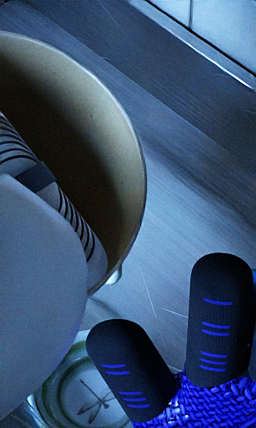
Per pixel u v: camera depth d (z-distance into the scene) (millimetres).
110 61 993
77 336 799
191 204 900
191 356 507
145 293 848
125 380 530
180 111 953
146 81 966
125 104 967
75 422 773
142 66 957
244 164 925
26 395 268
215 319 473
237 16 841
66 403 782
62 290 261
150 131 948
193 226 887
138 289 850
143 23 916
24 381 257
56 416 774
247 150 909
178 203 901
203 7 866
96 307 841
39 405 770
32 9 1041
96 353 521
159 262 865
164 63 928
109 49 982
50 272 258
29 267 254
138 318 834
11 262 252
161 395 542
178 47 898
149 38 923
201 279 460
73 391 788
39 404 771
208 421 537
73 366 799
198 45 883
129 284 853
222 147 937
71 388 789
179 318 834
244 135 900
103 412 778
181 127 951
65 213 443
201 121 937
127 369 523
